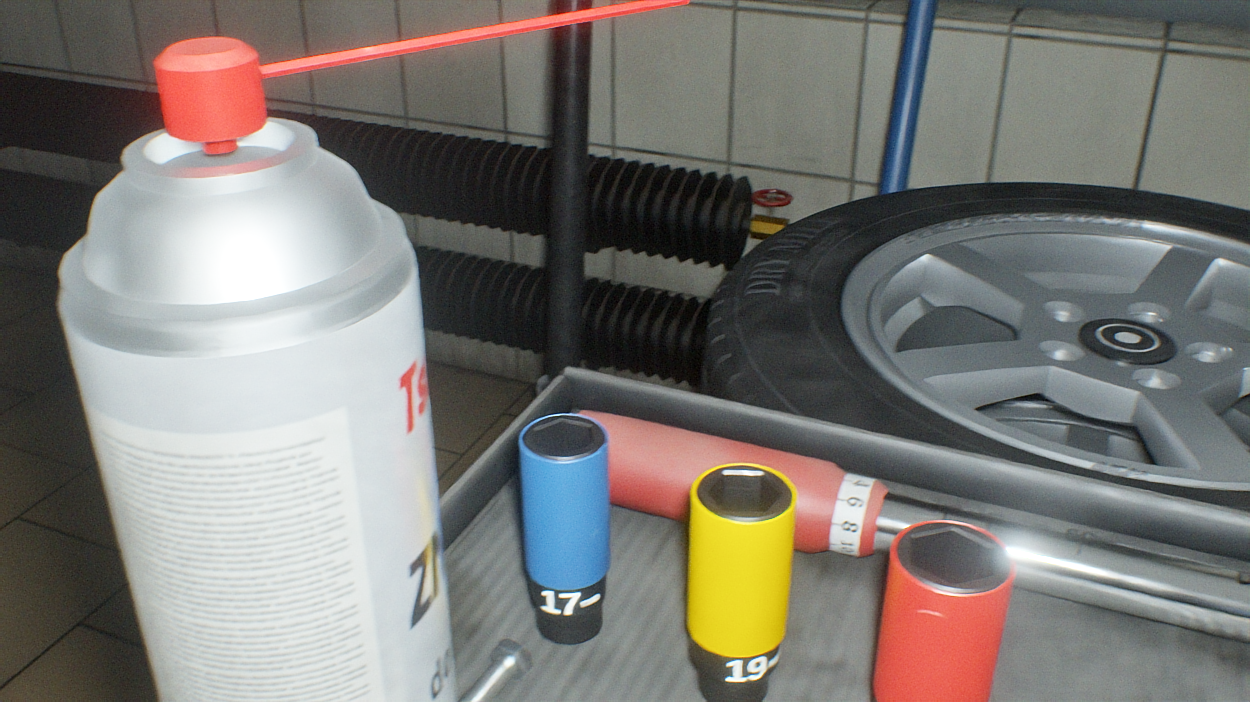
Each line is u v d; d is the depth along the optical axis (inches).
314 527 8.39
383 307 8.21
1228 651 15.78
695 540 13.91
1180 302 35.83
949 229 39.99
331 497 8.36
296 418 7.95
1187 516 17.50
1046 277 40.54
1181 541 17.71
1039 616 16.43
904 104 48.12
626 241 72.91
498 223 76.59
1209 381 31.75
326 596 8.69
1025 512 18.68
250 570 8.39
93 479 78.05
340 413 8.14
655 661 15.70
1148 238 39.70
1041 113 65.54
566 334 44.32
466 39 8.99
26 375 90.19
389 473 8.70
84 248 8.43
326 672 9.00
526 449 14.66
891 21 66.68
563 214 42.52
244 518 8.18
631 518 18.46
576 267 43.40
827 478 17.06
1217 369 32.35
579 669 15.58
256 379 7.71
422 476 9.19
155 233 7.60
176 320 7.51
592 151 78.05
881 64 67.93
